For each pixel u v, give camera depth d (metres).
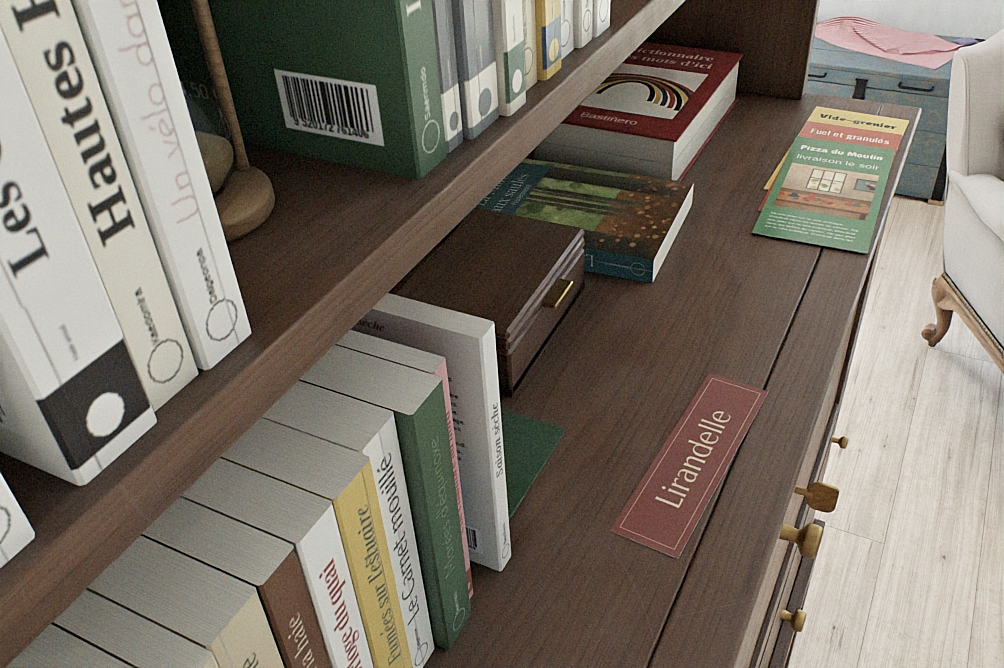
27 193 0.193
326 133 0.357
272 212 0.334
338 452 0.369
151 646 0.301
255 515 0.345
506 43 0.371
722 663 0.479
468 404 0.457
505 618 0.508
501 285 0.665
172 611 0.312
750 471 0.587
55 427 0.215
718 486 0.578
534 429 0.626
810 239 0.798
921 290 2.736
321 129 0.357
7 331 0.197
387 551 0.400
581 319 0.727
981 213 2.121
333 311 0.294
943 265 2.385
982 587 1.895
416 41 0.323
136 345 0.237
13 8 0.184
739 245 0.801
